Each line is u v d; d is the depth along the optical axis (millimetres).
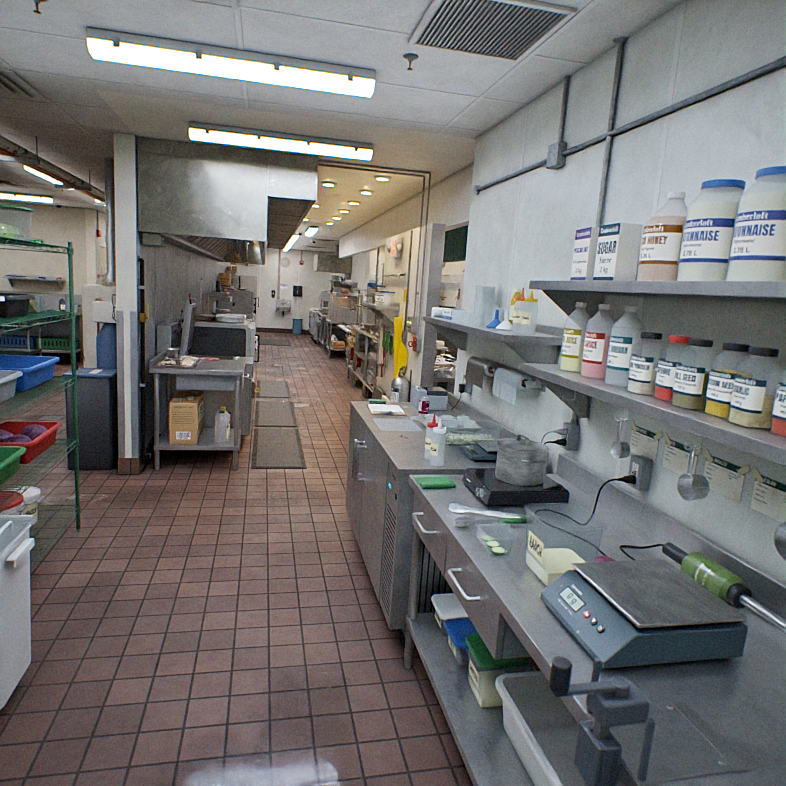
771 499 1582
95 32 2522
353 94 2883
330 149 4191
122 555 3521
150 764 2041
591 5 2041
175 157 4589
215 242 8984
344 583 3369
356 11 2210
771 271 1371
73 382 3611
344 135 4056
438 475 2555
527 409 3049
